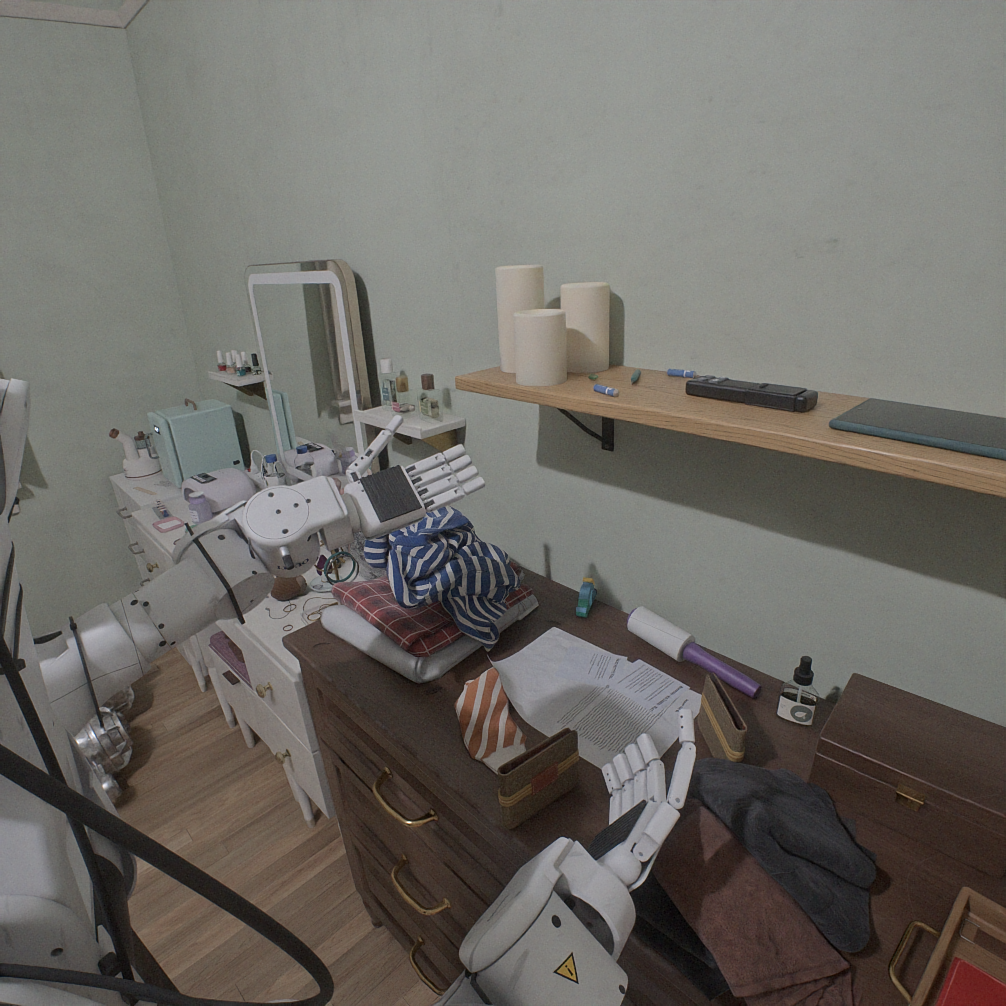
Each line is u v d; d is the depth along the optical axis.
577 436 1.090
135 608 0.620
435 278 1.232
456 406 1.313
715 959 0.507
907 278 0.657
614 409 0.753
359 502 0.766
